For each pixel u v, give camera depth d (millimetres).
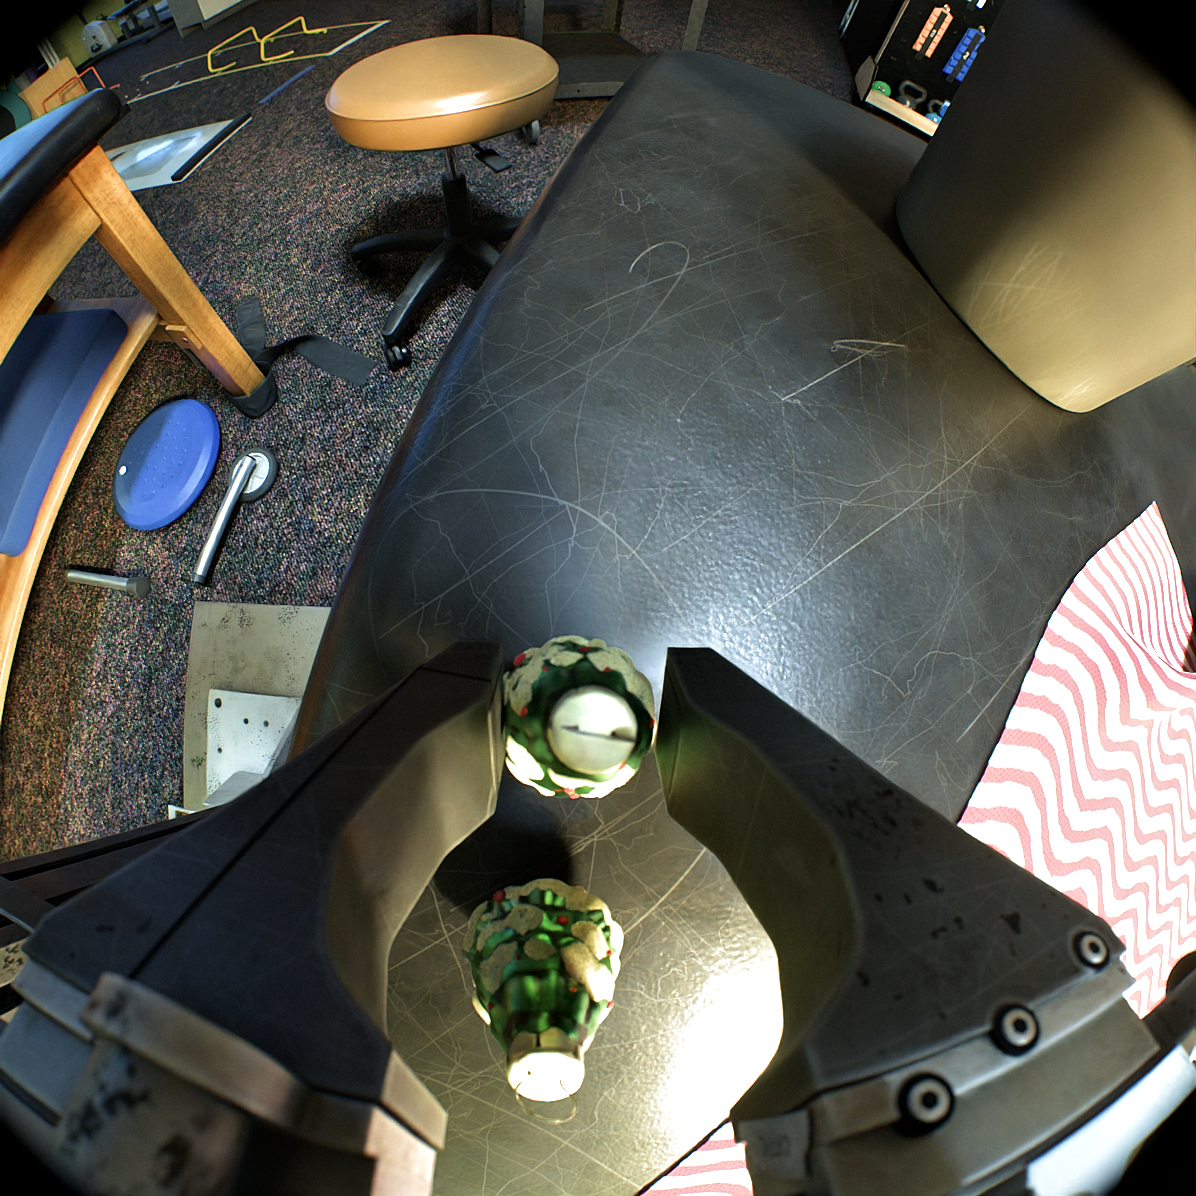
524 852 117
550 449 139
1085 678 139
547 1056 55
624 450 140
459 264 955
